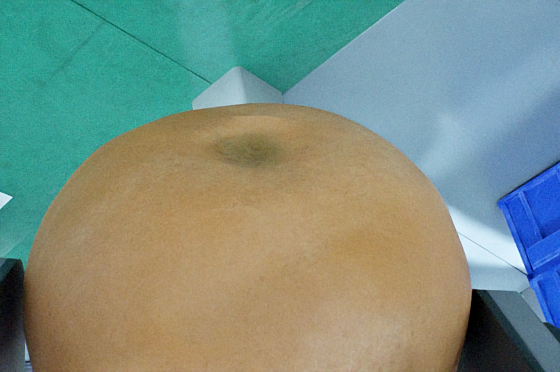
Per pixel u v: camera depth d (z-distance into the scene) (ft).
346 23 1.584
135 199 0.368
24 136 1.662
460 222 2.171
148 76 1.600
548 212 2.008
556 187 2.018
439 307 0.377
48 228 0.393
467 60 1.719
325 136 0.413
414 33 1.637
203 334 0.342
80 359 0.356
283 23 1.558
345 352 0.344
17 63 1.517
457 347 0.396
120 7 1.464
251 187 0.372
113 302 0.350
